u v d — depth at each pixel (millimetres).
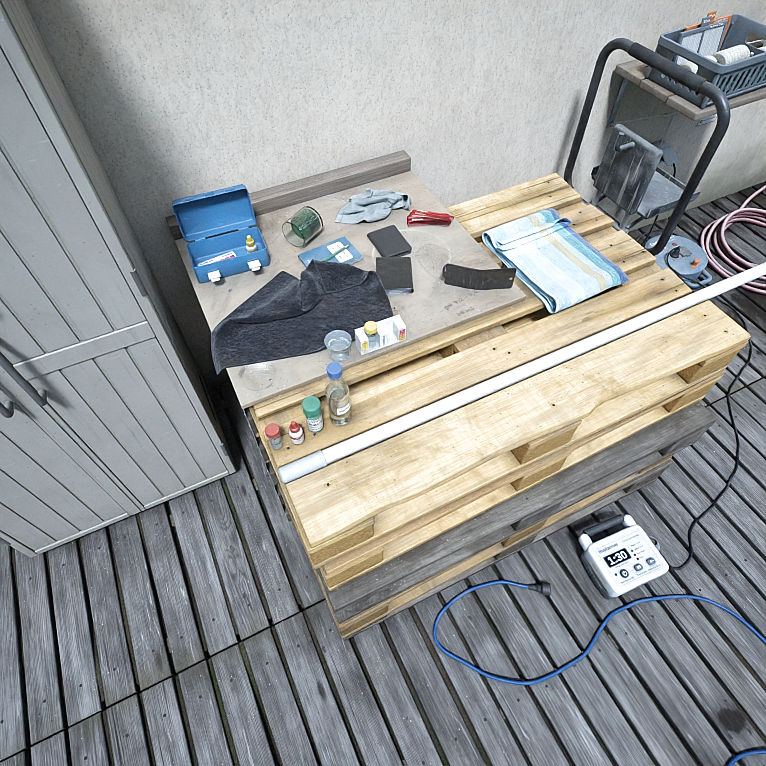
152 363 1308
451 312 1357
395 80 1539
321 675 1525
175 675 1566
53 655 1562
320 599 1649
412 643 1573
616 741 1426
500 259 1494
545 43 1673
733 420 2007
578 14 1650
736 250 2588
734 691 1492
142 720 1468
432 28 1475
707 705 1473
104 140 1312
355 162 1682
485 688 1502
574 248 1473
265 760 1408
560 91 1842
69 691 1507
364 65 1466
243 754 1417
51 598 1675
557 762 1401
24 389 1132
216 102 1364
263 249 1419
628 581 1563
